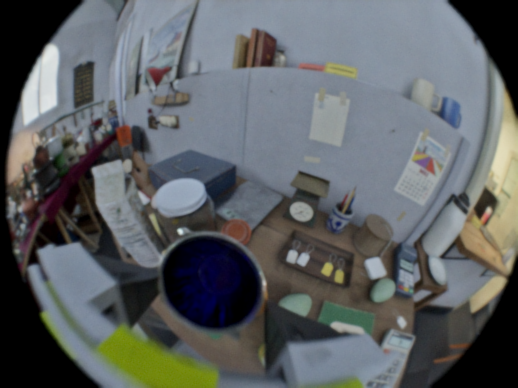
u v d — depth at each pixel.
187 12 0.434
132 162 0.777
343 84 0.323
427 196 0.297
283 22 0.357
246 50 0.441
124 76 1.295
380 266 0.310
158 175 0.444
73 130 1.804
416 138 0.266
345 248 0.388
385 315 0.193
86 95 1.757
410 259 0.293
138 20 0.627
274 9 0.328
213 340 0.167
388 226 0.340
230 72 0.472
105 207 0.149
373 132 0.341
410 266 0.276
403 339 0.104
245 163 0.644
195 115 0.673
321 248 0.382
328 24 0.293
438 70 0.148
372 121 0.329
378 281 0.259
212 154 0.731
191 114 0.686
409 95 0.283
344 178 0.452
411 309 0.176
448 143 0.195
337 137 0.407
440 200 0.258
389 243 0.315
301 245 0.389
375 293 0.226
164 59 0.665
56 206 0.266
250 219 0.436
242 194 0.533
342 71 0.313
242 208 0.472
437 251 0.265
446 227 0.242
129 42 0.932
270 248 0.378
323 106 0.385
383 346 0.116
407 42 0.172
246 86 0.469
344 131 0.388
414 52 0.178
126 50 1.004
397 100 0.257
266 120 0.503
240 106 0.521
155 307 0.188
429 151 0.251
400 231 0.397
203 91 0.578
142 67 0.920
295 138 0.481
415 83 0.214
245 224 0.357
